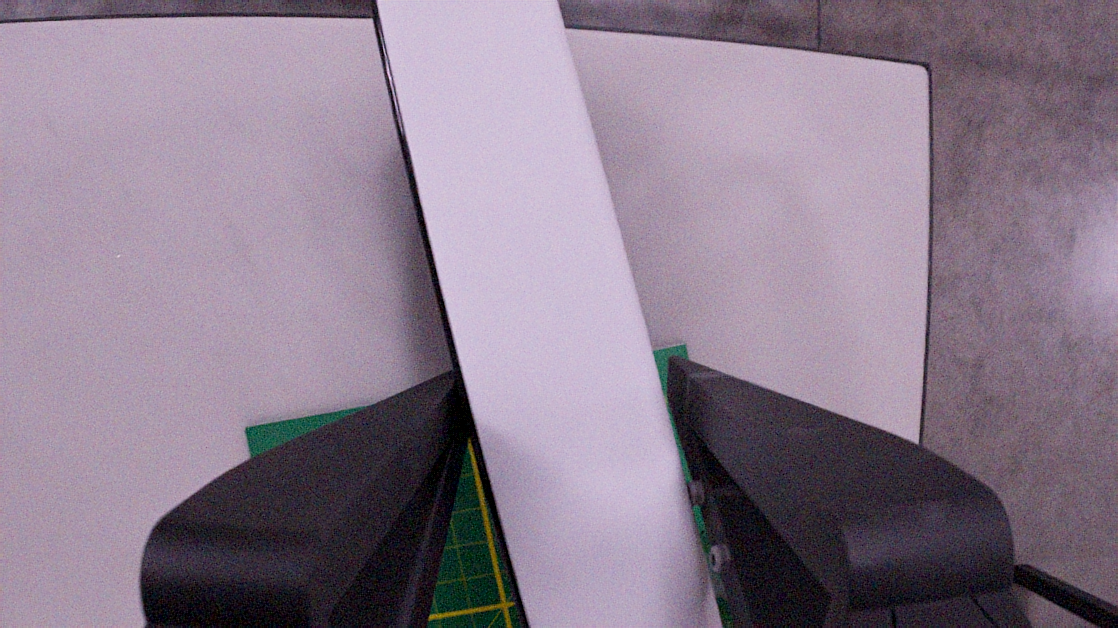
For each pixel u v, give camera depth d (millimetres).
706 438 119
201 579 67
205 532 70
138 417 207
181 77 213
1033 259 1133
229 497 78
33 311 208
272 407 208
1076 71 1157
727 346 212
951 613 67
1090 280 1133
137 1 1128
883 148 217
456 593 203
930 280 217
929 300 216
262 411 208
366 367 209
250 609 67
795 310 213
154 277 209
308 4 1133
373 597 104
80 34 214
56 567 203
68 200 210
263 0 1132
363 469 89
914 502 72
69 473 205
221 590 67
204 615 67
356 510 81
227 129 213
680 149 215
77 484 205
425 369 209
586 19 1141
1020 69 1154
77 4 1126
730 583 110
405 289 211
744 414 105
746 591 104
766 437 95
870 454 86
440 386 126
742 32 1145
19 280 208
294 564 68
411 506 117
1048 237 1136
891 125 217
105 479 205
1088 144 1148
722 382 122
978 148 1142
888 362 212
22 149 211
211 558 68
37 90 212
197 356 208
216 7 1130
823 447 90
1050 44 1158
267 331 209
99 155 211
